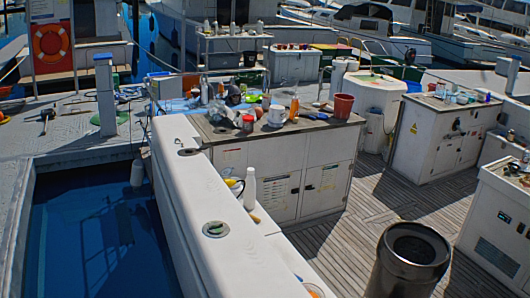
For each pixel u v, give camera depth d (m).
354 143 2.662
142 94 5.362
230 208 1.405
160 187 2.179
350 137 2.614
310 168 2.546
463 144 3.548
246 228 1.298
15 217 2.352
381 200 3.109
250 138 2.174
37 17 4.396
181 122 2.181
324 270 2.271
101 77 3.552
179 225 1.539
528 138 3.447
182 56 5.821
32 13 4.330
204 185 1.544
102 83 3.584
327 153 2.566
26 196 2.717
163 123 2.146
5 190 2.651
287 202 2.578
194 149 1.847
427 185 3.407
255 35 5.900
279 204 2.546
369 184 3.359
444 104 3.238
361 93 3.769
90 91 5.377
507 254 2.092
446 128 3.237
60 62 4.870
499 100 3.697
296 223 2.721
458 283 2.156
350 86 3.893
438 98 3.346
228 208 1.404
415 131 3.331
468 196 3.245
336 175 2.713
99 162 3.667
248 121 2.164
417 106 3.263
